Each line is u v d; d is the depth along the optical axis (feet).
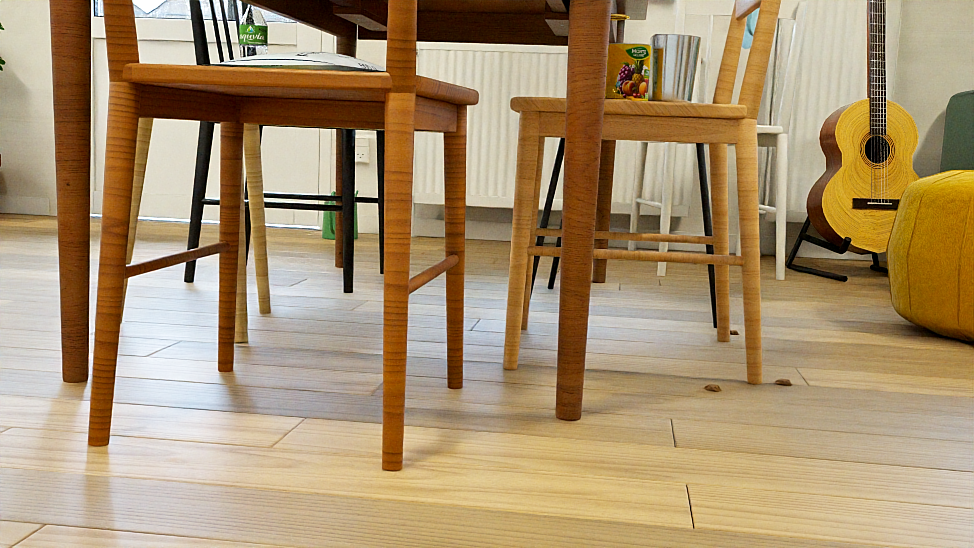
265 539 3.183
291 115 5.068
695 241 6.645
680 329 7.111
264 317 6.911
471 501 3.585
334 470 3.853
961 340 7.155
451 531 3.306
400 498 3.586
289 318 6.922
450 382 5.163
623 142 12.080
